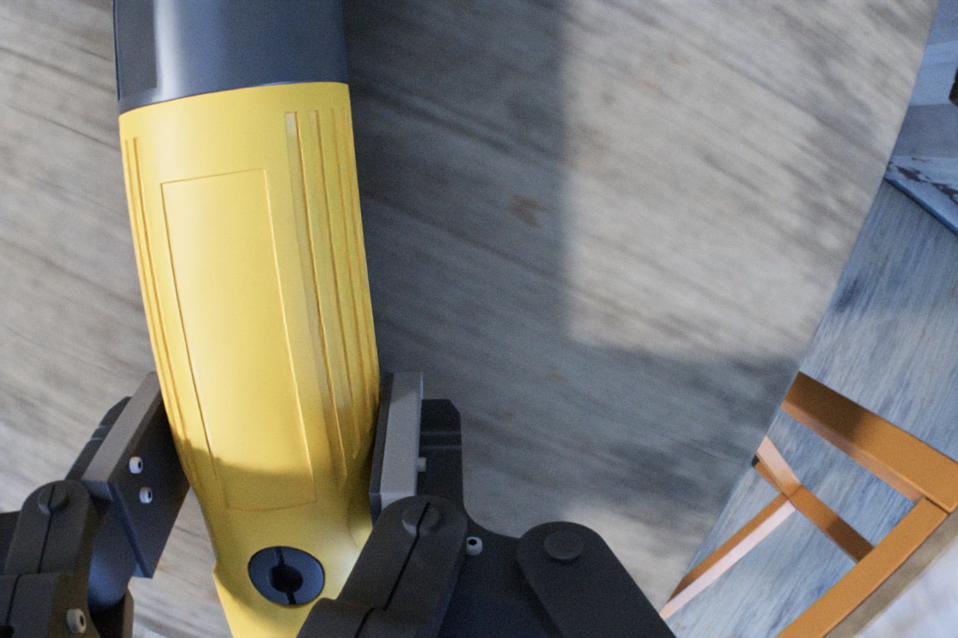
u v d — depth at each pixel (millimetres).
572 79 142
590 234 150
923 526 292
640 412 159
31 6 126
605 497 163
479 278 149
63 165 135
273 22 93
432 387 153
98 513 95
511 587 87
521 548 87
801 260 156
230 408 105
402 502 95
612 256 151
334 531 114
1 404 144
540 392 156
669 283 154
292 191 100
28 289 140
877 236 922
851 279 931
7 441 146
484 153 144
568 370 155
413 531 89
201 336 102
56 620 66
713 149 148
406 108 141
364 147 141
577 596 80
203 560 157
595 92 143
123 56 98
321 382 109
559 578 82
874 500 1018
